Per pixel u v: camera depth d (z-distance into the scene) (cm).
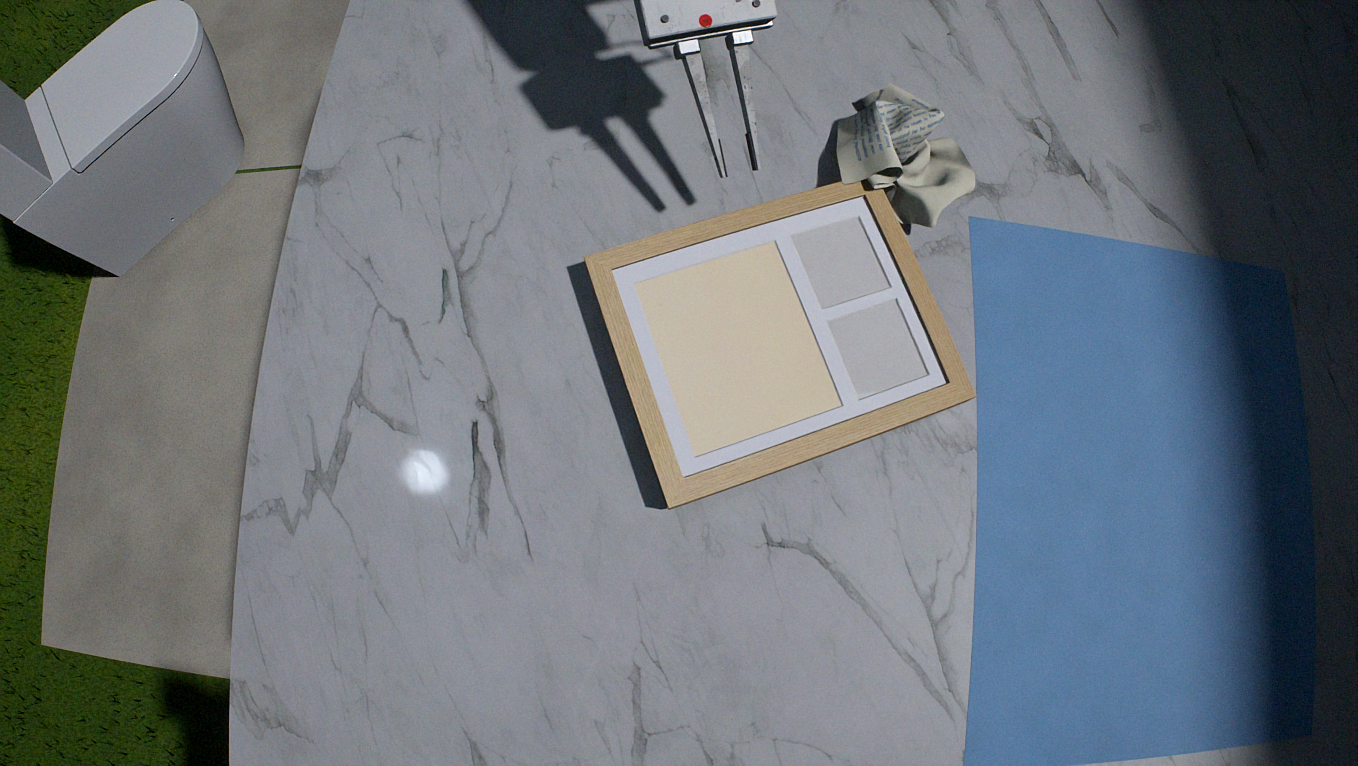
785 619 56.5
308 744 52.2
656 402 57.5
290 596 55.3
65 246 120.0
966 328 63.2
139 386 135.3
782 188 65.9
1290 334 64.7
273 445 58.4
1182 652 56.3
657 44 52.7
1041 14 73.5
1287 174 70.1
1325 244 68.0
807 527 58.4
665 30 51.4
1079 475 60.1
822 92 68.9
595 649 55.4
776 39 70.4
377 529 57.0
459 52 69.0
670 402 57.9
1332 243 68.1
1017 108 69.7
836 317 60.2
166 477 130.8
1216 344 63.9
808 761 53.7
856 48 70.6
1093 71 71.7
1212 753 53.9
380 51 68.9
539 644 55.3
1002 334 63.1
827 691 55.1
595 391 60.6
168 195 135.0
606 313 59.2
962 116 69.0
